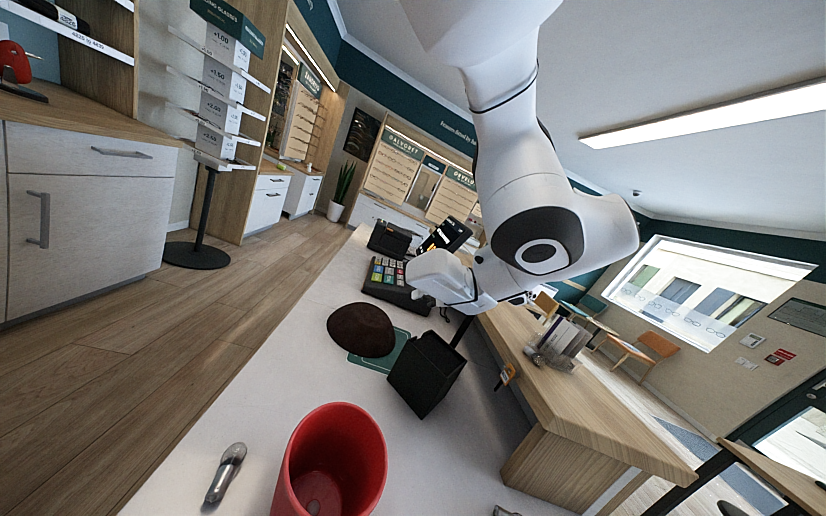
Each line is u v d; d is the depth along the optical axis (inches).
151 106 70.04
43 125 38.82
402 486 14.24
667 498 69.07
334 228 175.75
